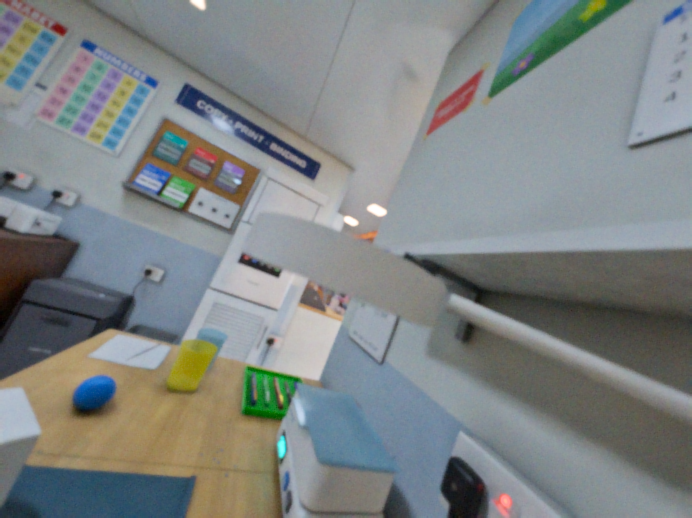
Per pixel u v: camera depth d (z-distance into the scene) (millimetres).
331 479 288
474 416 326
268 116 1966
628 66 337
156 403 417
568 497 223
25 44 1437
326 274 99
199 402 463
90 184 1558
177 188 1708
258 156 1940
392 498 384
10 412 204
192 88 1758
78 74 1526
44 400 340
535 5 596
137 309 1656
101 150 1577
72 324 1306
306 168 2079
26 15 1437
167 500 277
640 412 207
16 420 200
